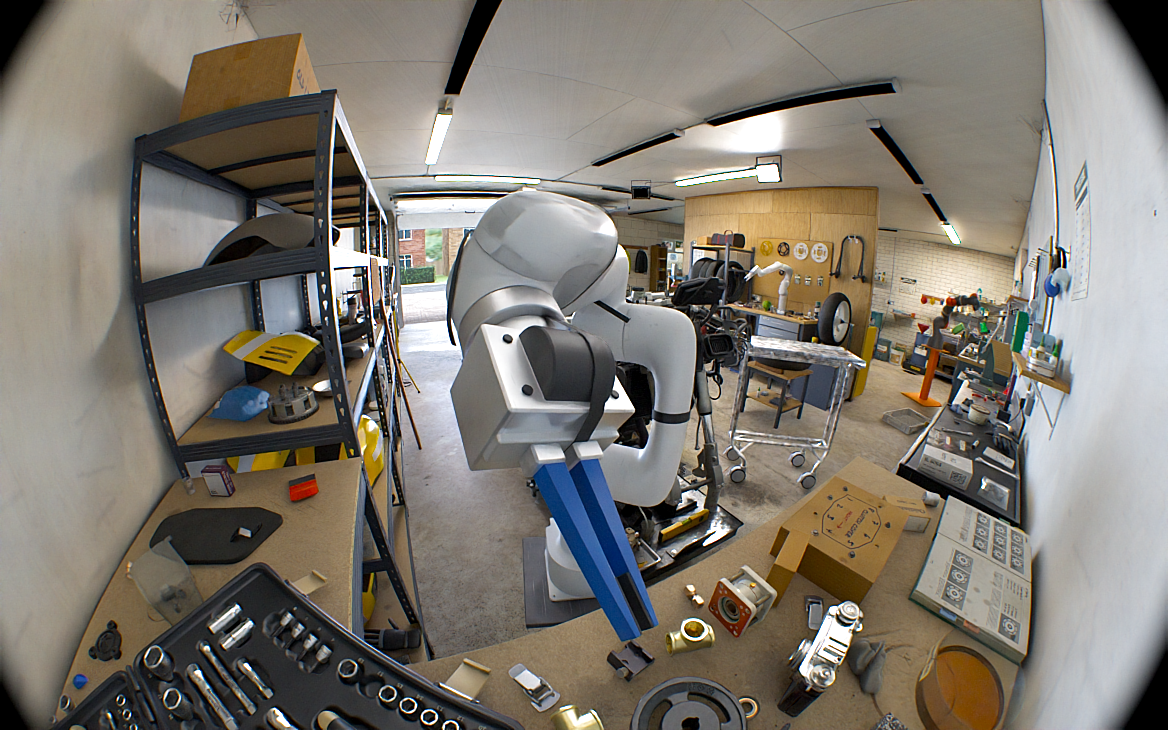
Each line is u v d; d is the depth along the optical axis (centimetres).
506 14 107.4
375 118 203.4
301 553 47.6
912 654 26.6
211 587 33.6
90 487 23.9
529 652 37.9
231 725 14.8
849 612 30.1
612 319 45.9
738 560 52.6
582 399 19.6
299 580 39.6
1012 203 144.6
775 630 38.2
